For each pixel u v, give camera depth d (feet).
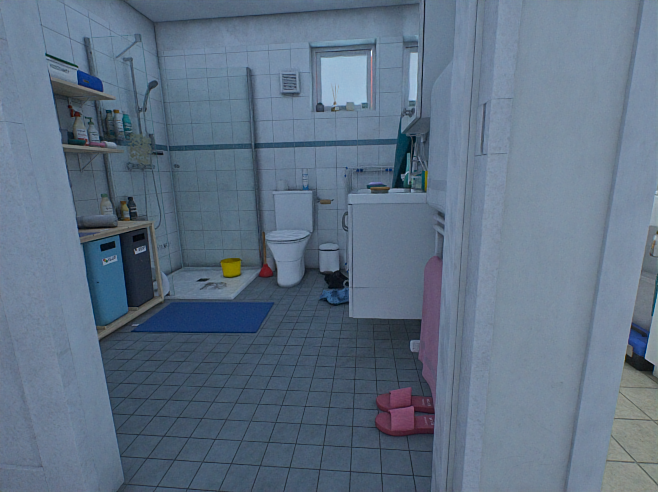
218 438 4.053
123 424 4.318
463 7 2.122
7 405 2.804
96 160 7.947
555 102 2.078
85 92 6.835
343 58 10.355
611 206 2.145
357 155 10.381
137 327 7.086
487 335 2.192
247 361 5.725
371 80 10.488
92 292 6.572
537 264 2.301
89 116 7.745
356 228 5.159
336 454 3.784
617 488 3.310
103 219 6.851
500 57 1.841
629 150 2.055
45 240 2.514
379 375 5.246
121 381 5.237
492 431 2.608
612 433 3.998
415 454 3.761
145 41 9.746
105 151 7.252
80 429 2.824
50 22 6.784
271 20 9.800
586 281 2.294
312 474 3.539
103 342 6.503
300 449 3.864
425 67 4.577
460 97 2.189
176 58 10.271
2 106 2.215
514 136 2.142
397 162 7.759
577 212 2.204
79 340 2.950
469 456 2.399
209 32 10.033
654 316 4.893
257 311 7.786
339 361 5.664
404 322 7.091
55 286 2.595
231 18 9.892
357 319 7.296
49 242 2.669
